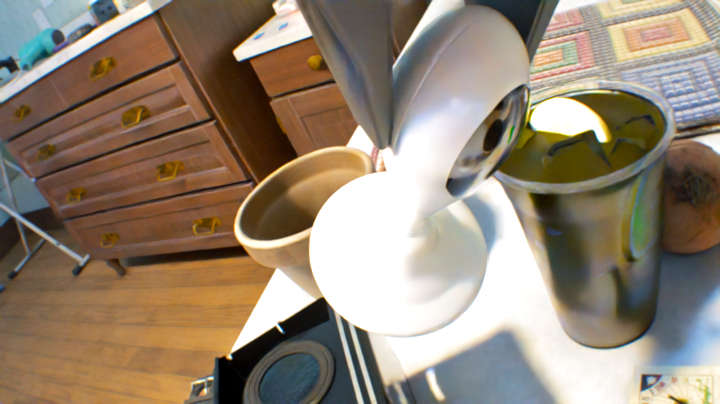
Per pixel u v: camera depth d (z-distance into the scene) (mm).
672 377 250
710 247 303
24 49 1633
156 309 1727
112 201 1638
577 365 295
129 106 1347
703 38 486
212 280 1736
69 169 1607
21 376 1722
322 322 294
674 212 292
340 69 116
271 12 1552
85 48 1228
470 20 101
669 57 487
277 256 351
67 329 1865
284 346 262
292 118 1389
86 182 1627
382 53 96
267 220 420
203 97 1268
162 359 1491
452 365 334
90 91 1344
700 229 287
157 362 1489
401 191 143
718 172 283
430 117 109
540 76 559
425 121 110
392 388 232
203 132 1319
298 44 1240
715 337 268
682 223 291
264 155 1447
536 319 337
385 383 219
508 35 103
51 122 1481
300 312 287
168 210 1572
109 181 1576
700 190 282
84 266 2270
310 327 293
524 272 378
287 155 1545
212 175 1412
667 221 296
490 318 355
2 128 1587
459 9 104
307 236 339
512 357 320
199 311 1619
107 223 1735
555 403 282
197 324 1568
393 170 132
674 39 512
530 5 113
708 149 297
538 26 116
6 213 3005
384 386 216
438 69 104
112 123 1401
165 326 1625
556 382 292
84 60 1276
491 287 381
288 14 1394
